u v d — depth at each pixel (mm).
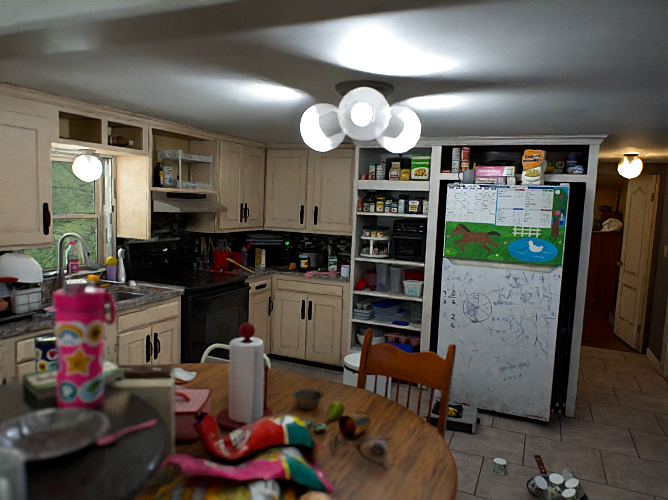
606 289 8013
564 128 3318
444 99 2553
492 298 3663
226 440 1609
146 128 3518
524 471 2981
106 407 1196
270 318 4742
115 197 3710
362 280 4427
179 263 4248
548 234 3477
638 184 5882
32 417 1068
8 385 1305
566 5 1317
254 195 4848
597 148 3550
